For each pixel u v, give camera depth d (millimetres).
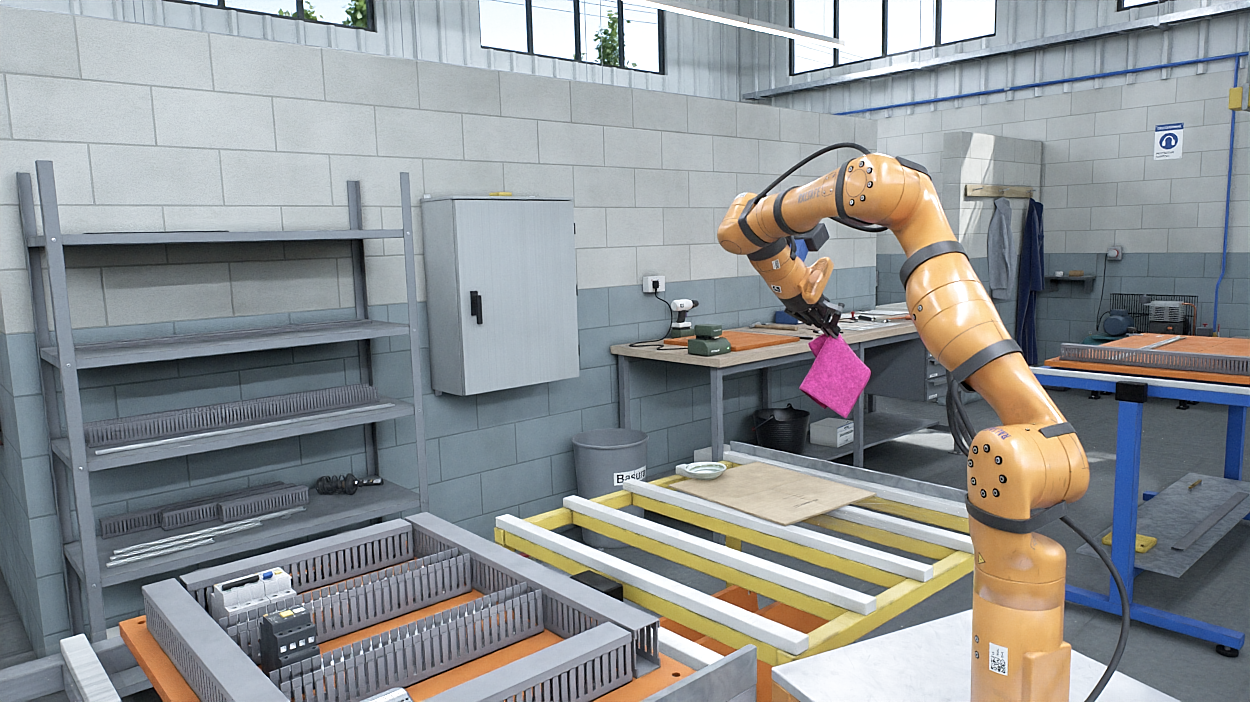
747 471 1934
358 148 3328
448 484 3723
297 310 3218
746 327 4961
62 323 2337
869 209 1103
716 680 1014
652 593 1342
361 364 3401
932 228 1087
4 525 3449
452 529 1371
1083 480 878
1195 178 6699
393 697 908
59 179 2681
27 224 2630
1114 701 962
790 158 5154
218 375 3046
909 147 8494
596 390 4256
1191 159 6705
